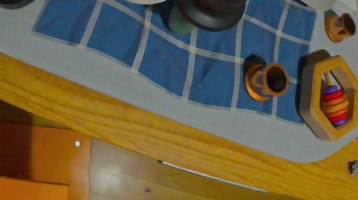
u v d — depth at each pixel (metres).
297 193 0.354
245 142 0.299
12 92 0.260
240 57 0.304
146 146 0.299
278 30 0.324
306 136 0.325
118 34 0.266
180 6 0.200
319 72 0.303
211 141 0.322
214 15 0.202
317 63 0.306
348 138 0.351
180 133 0.311
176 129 0.310
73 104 0.280
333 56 0.320
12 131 0.981
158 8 0.281
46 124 1.039
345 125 0.312
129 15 0.271
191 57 0.286
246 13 0.312
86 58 0.256
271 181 0.342
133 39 0.270
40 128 1.019
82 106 0.282
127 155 1.128
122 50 0.266
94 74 0.257
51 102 0.273
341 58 0.318
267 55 0.315
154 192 1.147
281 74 0.287
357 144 0.402
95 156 1.089
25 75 0.266
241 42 0.306
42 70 0.272
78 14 0.255
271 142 0.308
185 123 0.284
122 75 0.265
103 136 0.286
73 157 1.050
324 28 0.353
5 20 0.232
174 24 0.257
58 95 0.275
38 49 0.242
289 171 0.352
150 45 0.274
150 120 0.303
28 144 0.997
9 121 0.991
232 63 0.300
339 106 0.305
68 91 0.279
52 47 0.246
